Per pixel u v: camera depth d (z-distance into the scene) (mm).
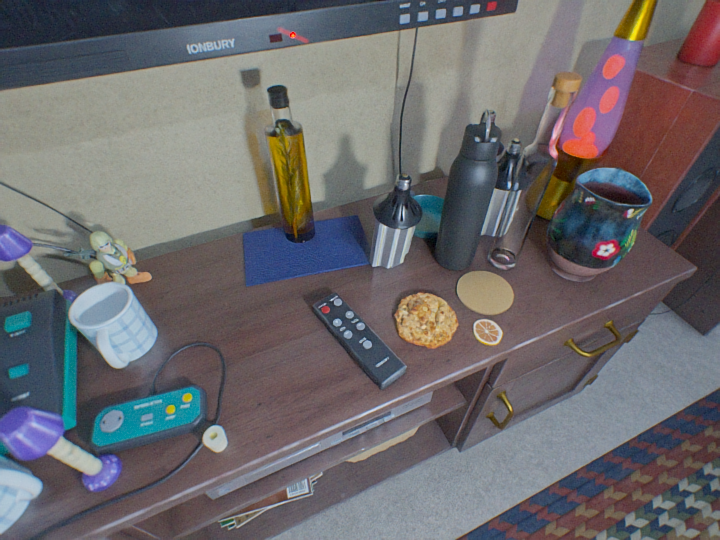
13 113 577
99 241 606
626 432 1071
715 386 1160
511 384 744
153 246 819
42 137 612
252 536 847
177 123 678
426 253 753
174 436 518
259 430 527
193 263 738
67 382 541
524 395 874
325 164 857
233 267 731
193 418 517
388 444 938
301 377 579
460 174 581
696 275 1242
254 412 543
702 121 690
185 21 481
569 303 670
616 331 721
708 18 718
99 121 628
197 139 710
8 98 563
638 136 793
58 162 644
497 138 541
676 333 1286
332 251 752
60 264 763
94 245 608
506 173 728
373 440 754
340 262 732
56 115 600
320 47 690
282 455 519
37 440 376
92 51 465
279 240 774
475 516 938
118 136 654
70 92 588
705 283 1225
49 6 424
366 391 564
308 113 763
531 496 965
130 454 507
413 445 973
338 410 545
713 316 1232
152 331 614
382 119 839
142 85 619
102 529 452
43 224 700
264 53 660
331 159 854
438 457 1029
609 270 721
